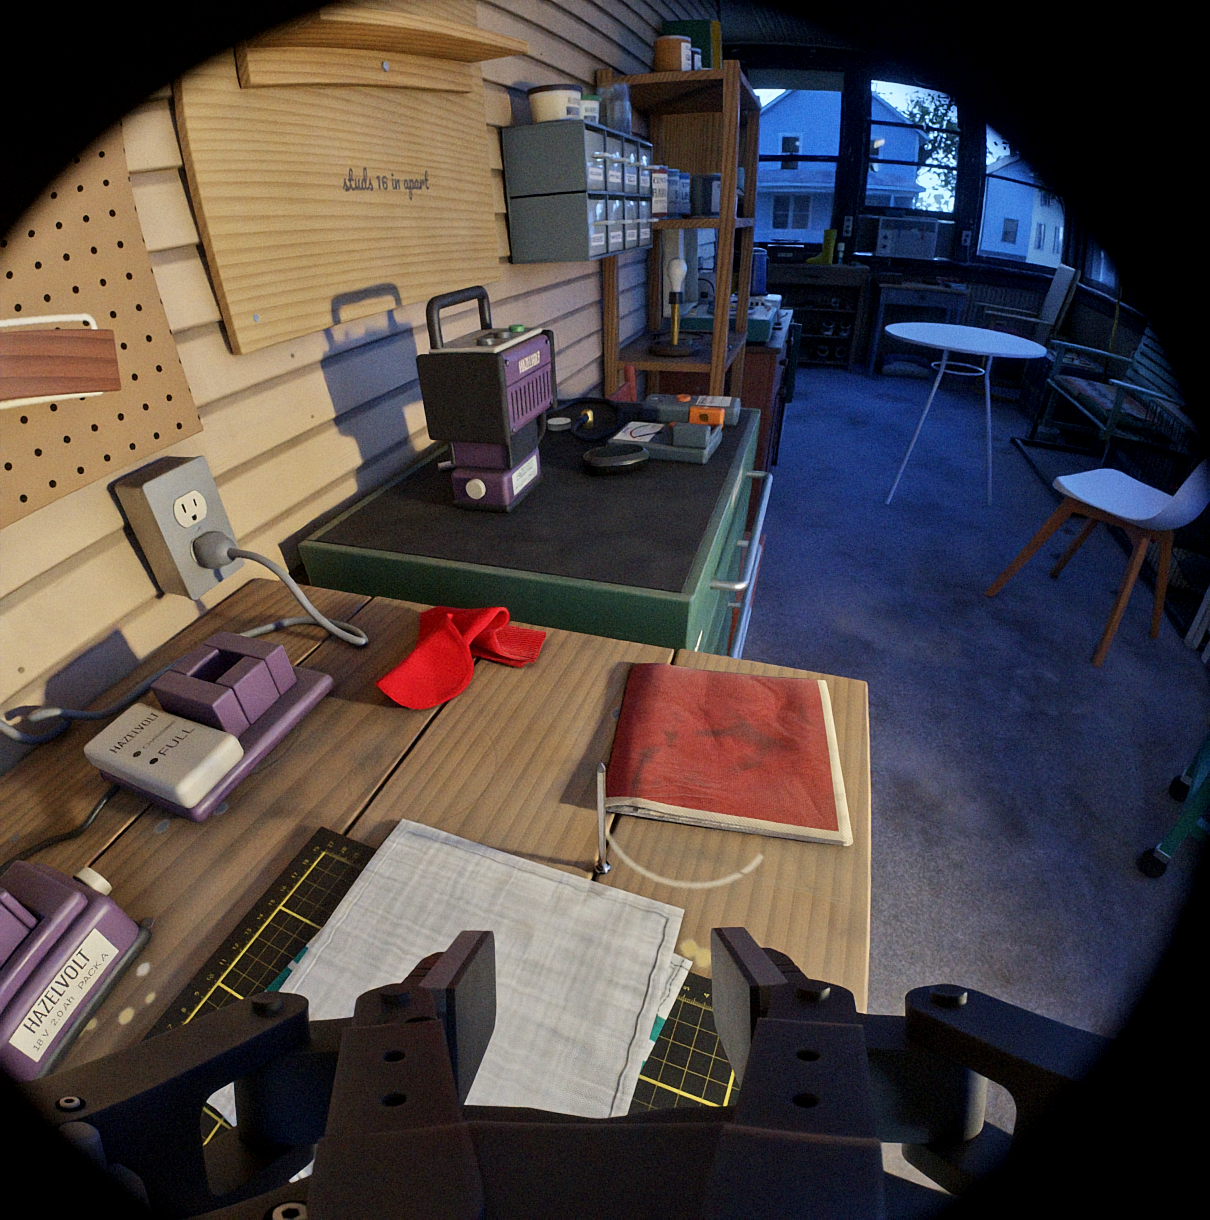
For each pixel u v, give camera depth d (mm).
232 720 406
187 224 480
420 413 884
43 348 334
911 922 1169
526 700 455
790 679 446
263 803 390
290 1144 77
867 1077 52
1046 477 2883
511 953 295
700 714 423
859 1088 50
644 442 785
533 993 279
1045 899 1165
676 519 644
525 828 362
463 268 875
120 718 406
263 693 430
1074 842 1264
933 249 4311
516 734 426
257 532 648
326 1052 80
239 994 284
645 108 1479
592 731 424
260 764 419
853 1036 60
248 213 516
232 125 468
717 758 389
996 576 2197
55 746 444
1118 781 1382
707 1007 270
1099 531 2462
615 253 1106
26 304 352
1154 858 1130
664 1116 59
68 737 452
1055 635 1882
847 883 317
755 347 1966
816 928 299
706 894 320
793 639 1961
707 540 609
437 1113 50
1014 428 3633
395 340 802
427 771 404
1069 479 1771
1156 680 1662
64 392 355
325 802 388
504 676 480
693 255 2175
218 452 574
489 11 796
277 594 611
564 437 892
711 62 1561
